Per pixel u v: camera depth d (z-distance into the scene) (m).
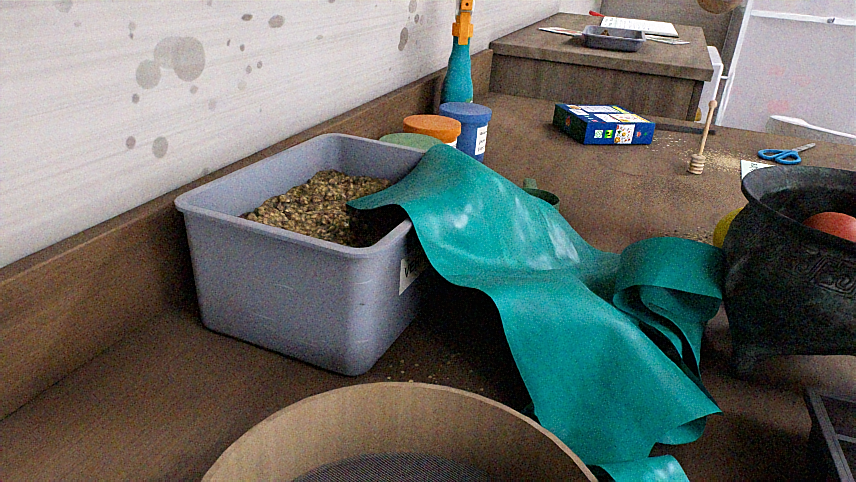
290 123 0.691
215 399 0.432
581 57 1.344
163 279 0.515
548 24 1.804
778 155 1.078
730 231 0.491
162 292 0.518
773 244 0.441
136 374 0.450
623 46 1.402
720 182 0.938
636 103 1.353
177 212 0.514
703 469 0.406
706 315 0.499
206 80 0.547
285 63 0.657
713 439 0.432
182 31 0.507
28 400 0.415
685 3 3.311
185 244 0.532
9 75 0.379
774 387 0.490
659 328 0.474
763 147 1.137
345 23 0.761
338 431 0.376
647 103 1.345
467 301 0.574
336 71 0.765
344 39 0.767
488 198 0.533
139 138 0.488
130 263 0.477
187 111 0.533
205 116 0.556
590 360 0.410
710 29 3.316
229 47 0.567
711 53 2.360
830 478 0.369
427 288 0.545
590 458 0.401
